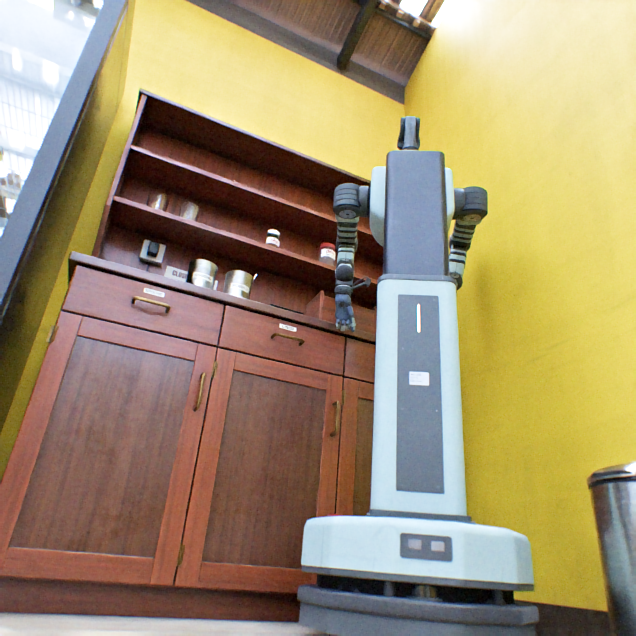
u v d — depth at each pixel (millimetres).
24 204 1237
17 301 1284
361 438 1643
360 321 1833
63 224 1631
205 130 2193
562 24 1938
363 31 2869
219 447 1426
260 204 2178
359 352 1759
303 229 2319
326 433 1587
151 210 1870
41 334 1742
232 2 2833
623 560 935
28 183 1261
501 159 2078
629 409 1299
